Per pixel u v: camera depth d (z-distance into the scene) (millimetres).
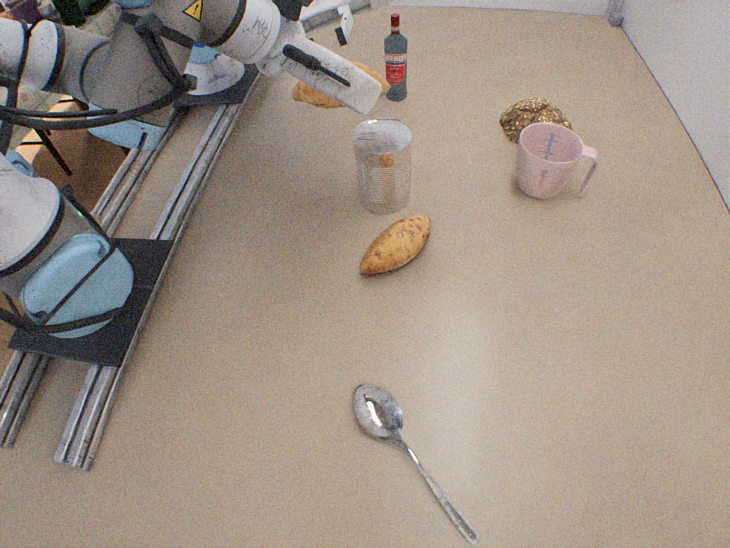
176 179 682
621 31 911
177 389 470
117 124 302
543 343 475
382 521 381
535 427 421
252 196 644
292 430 437
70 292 309
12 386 447
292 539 375
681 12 667
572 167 545
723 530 339
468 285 527
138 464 421
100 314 339
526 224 578
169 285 557
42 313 301
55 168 2013
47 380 483
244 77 789
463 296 518
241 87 768
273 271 559
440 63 839
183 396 465
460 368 465
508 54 850
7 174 259
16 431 440
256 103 795
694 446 390
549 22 939
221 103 747
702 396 419
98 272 325
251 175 673
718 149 594
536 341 477
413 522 378
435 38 905
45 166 2035
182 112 787
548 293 512
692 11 632
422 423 433
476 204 605
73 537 376
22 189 272
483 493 388
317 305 524
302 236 591
